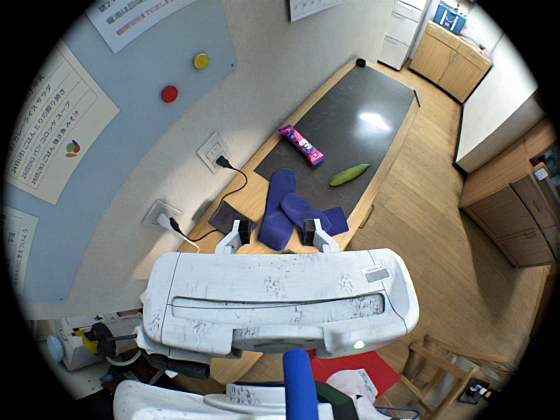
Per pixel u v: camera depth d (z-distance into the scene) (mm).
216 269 130
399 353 1169
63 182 177
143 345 92
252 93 476
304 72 604
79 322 853
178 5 161
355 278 126
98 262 319
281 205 603
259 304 115
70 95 125
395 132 685
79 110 151
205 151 465
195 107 357
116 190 291
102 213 281
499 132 896
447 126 1744
